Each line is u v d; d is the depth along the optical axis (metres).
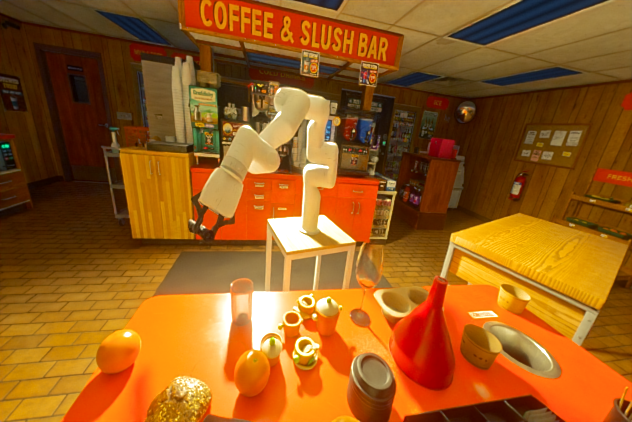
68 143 4.262
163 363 0.513
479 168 5.089
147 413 0.418
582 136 3.431
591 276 0.865
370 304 0.767
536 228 1.351
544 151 3.895
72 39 3.783
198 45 2.560
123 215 2.900
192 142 2.629
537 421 0.441
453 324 0.723
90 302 1.799
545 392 0.549
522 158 4.228
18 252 2.268
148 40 3.792
